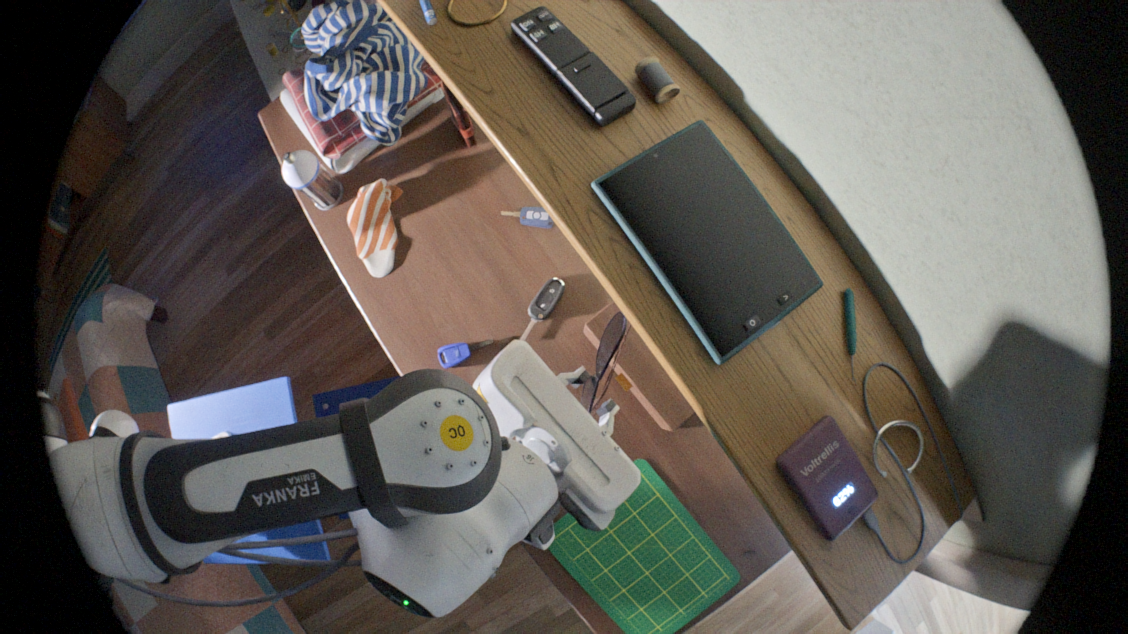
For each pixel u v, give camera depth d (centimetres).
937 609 160.0
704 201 45.0
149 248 179.1
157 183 183.4
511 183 92.2
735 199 45.1
